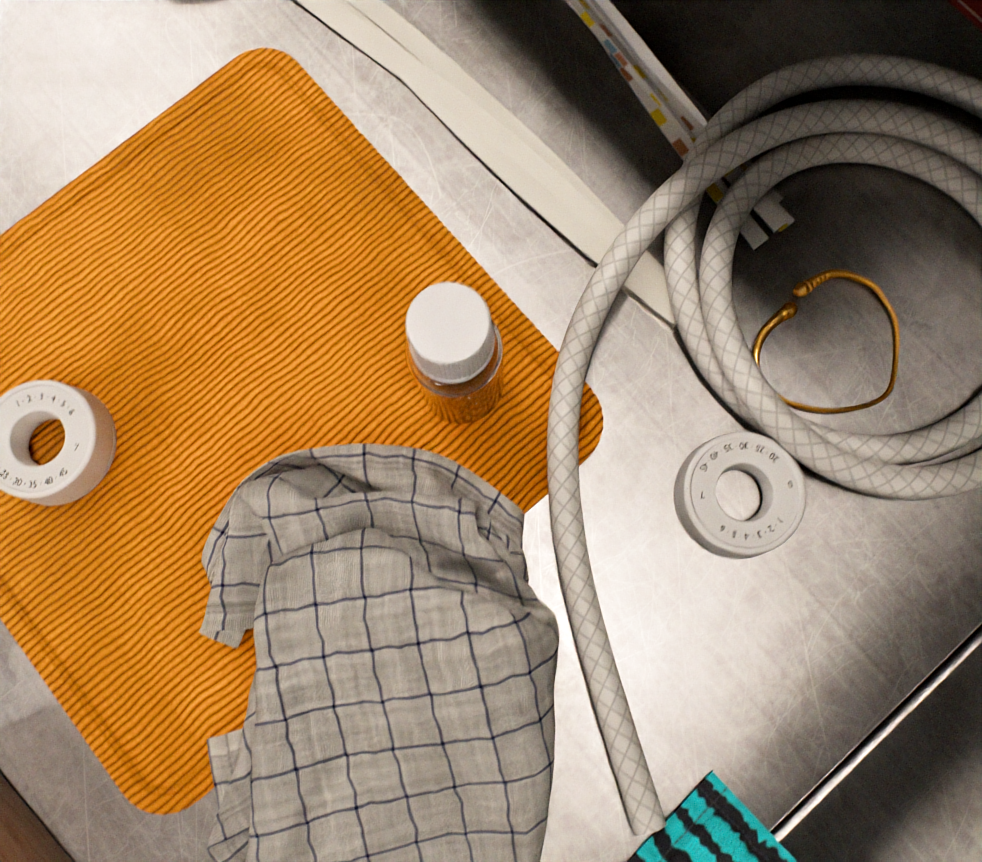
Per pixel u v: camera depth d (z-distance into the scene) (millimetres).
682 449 396
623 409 400
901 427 395
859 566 383
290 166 425
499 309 407
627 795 354
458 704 344
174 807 365
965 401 397
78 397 383
